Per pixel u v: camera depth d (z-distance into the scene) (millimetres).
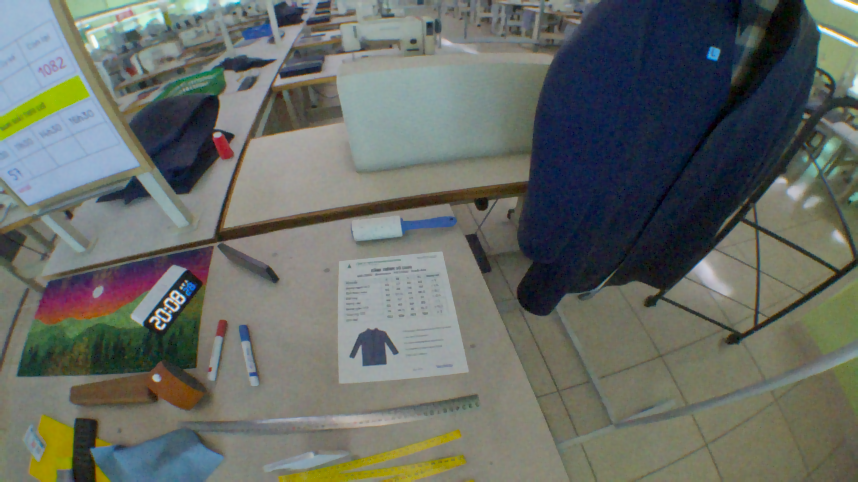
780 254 1611
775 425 935
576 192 503
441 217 743
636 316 1387
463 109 830
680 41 308
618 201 585
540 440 454
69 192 548
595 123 398
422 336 586
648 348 1276
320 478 413
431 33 1601
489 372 539
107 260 714
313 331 593
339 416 485
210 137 1053
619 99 363
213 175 948
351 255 715
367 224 707
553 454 436
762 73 350
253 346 568
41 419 392
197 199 868
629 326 1355
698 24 287
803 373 342
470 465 432
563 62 345
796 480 724
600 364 1244
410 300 638
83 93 396
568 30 3307
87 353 523
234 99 1417
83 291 638
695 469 887
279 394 508
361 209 830
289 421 475
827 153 2825
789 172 2327
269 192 871
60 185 527
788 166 2410
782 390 1041
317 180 899
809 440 836
